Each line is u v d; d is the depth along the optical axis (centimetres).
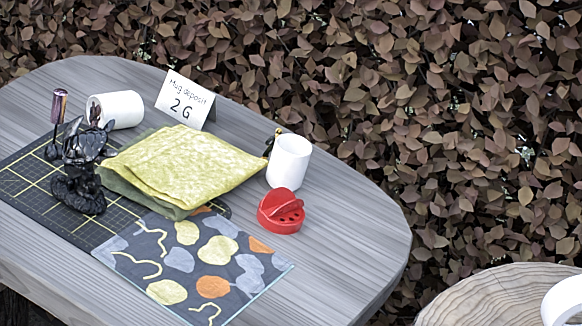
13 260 125.3
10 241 127.9
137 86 163.6
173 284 128.5
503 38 167.6
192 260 132.8
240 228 141.1
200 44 203.3
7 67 233.0
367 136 190.7
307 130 195.9
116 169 139.8
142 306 124.5
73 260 128.0
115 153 128.8
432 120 178.7
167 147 146.3
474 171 179.3
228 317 126.2
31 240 129.0
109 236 132.7
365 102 190.5
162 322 123.1
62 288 123.5
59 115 137.1
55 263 126.7
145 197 139.6
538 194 174.7
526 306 135.8
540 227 177.4
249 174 147.4
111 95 149.3
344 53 188.9
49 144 145.3
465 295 134.7
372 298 135.9
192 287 129.0
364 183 157.0
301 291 133.7
